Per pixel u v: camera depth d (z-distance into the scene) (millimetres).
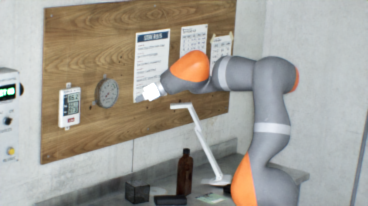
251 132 4421
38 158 3181
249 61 3097
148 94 3239
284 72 2953
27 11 2989
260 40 4313
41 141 3166
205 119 4047
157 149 3782
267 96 2931
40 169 3202
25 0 2971
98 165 3474
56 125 3207
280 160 4422
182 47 3759
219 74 3105
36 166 3181
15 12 2944
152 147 3749
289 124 2973
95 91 3337
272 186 2897
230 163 4119
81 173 3398
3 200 3075
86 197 3424
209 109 4034
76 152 3329
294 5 4224
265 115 2947
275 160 4442
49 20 3068
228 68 3082
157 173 3788
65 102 3191
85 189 3409
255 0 4200
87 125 3351
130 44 3467
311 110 4257
